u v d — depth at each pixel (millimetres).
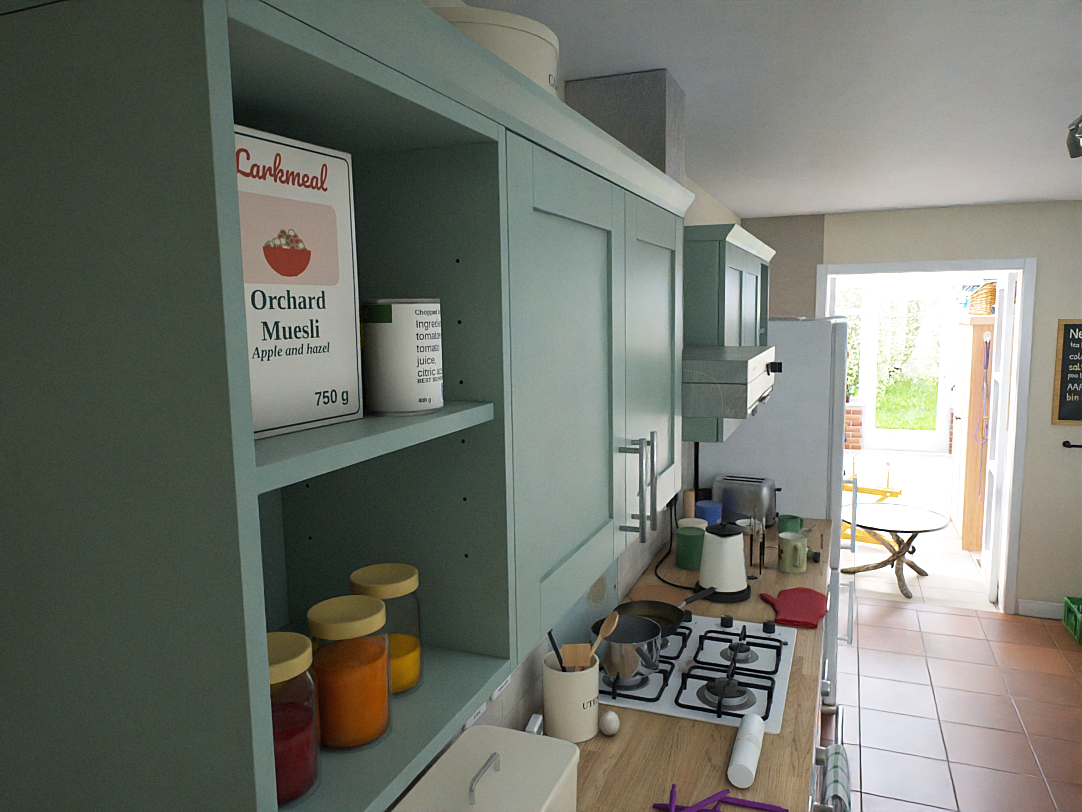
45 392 503
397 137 749
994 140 2633
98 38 450
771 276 4843
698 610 2387
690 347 2157
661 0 1389
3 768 568
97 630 513
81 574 512
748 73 1833
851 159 2940
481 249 794
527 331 858
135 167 452
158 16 433
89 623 515
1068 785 2947
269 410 600
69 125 467
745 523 3234
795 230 4759
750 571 2730
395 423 668
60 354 494
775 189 3671
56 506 513
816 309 4756
